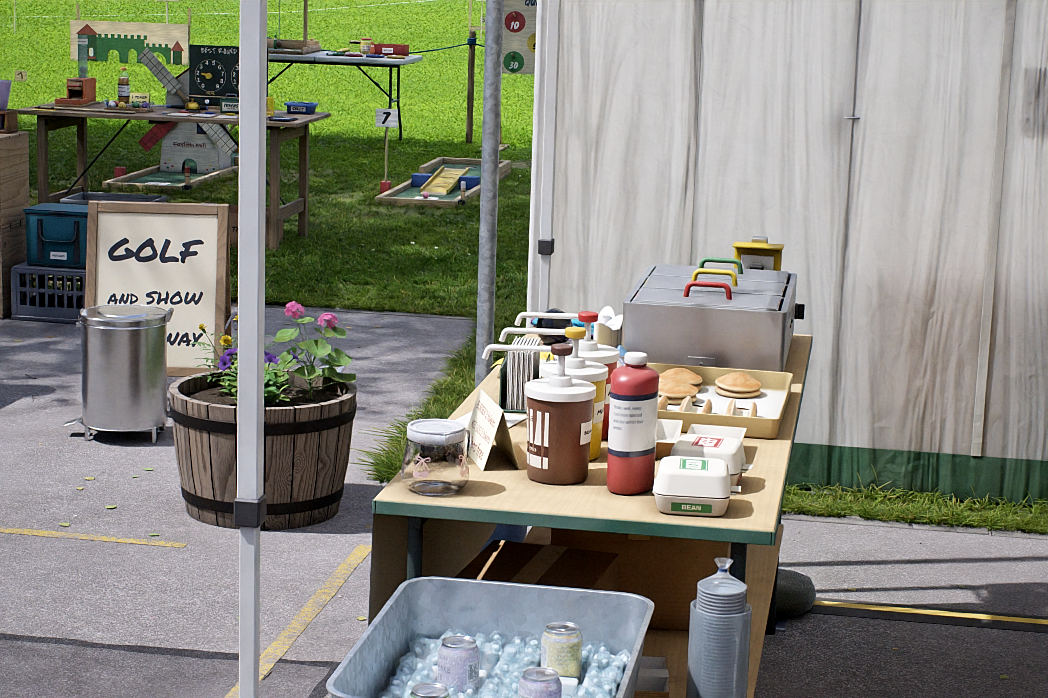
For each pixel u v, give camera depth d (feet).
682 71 21.467
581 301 22.148
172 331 24.314
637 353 12.119
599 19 21.543
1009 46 20.834
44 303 30.907
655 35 21.456
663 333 15.355
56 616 17.380
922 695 16.204
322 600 18.004
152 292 24.317
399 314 31.291
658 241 21.854
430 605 11.581
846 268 21.580
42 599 17.800
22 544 19.334
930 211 21.319
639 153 21.715
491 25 17.910
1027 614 18.250
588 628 11.455
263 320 9.298
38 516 20.250
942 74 21.032
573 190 21.932
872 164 21.329
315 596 18.104
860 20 21.082
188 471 20.134
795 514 21.124
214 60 38.091
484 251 18.302
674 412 13.641
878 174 21.336
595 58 21.628
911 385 21.693
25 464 22.147
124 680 15.971
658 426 13.502
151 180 45.980
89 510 20.512
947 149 21.172
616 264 21.979
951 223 21.311
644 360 12.059
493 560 13.418
